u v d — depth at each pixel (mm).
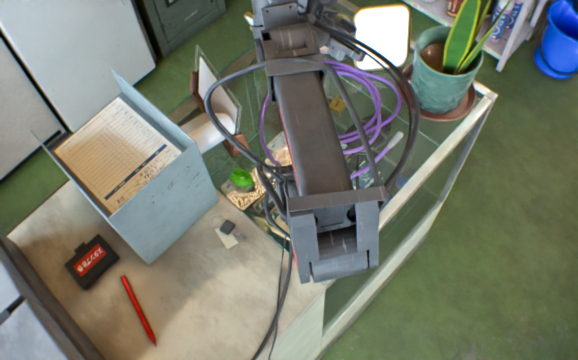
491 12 2177
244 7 2406
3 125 1769
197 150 758
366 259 524
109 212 768
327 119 532
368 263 562
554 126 2038
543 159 1965
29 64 1655
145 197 726
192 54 2274
